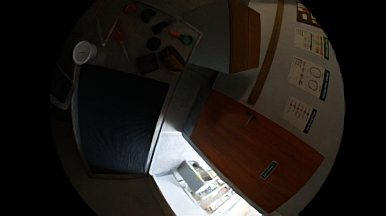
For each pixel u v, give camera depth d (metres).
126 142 0.564
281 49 1.043
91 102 0.352
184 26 0.472
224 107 1.464
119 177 0.627
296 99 0.900
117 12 0.246
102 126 0.431
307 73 0.782
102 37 0.269
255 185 0.937
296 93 0.905
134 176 0.725
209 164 1.532
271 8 1.046
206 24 0.905
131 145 0.594
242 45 0.895
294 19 0.776
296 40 0.843
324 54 0.530
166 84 0.575
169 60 0.483
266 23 1.177
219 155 1.400
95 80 0.332
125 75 0.421
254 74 1.351
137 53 0.414
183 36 0.493
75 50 0.162
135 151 0.631
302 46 0.788
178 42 0.504
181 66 0.532
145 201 0.568
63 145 0.404
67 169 0.287
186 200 1.836
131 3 0.257
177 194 1.923
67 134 0.536
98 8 0.166
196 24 1.014
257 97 1.274
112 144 0.504
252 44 0.977
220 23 0.774
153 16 0.359
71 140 0.540
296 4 0.617
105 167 0.510
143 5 0.297
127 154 0.599
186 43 0.531
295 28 0.809
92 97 0.348
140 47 0.408
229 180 1.248
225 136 1.386
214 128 1.536
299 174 0.599
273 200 0.696
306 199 0.428
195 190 2.075
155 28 0.366
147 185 0.743
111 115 0.449
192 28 0.495
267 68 1.194
